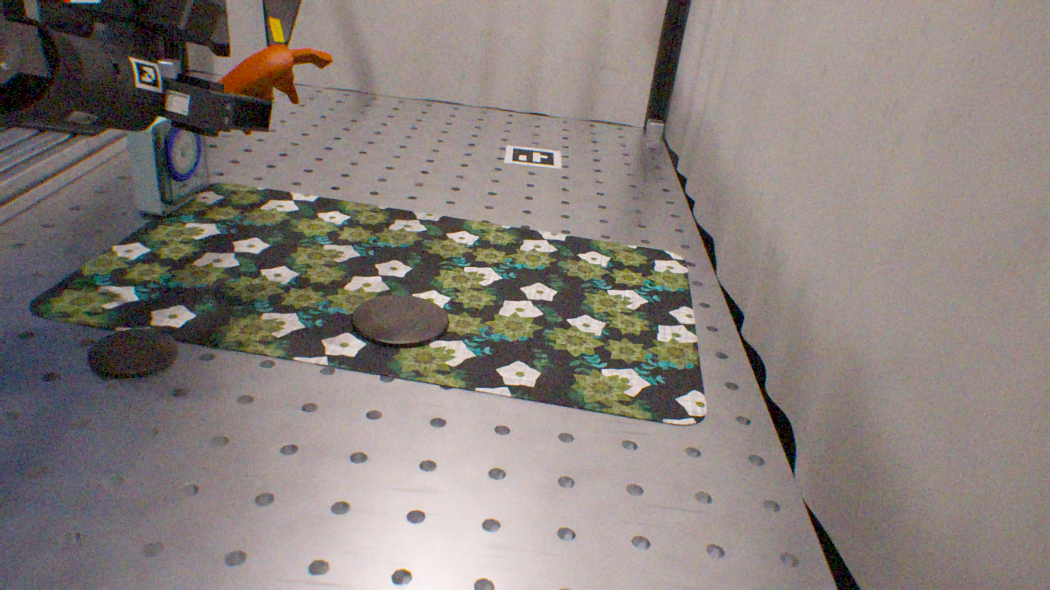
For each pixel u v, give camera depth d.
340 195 0.975
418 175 1.070
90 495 0.491
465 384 0.642
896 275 0.471
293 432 0.567
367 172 1.058
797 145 0.680
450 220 0.942
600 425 0.616
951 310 0.423
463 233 0.912
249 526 0.484
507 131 1.315
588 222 0.990
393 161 1.109
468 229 0.924
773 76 0.769
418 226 0.915
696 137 1.160
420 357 0.670
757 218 0.790
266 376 0.623
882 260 0.487
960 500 0.392
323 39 1.379
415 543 0.487
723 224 0.923
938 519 0.415
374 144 1.166
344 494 0.517
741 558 0.507
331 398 0.607
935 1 0.488
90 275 0.728
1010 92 0.388
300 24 1.373
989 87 0.402
